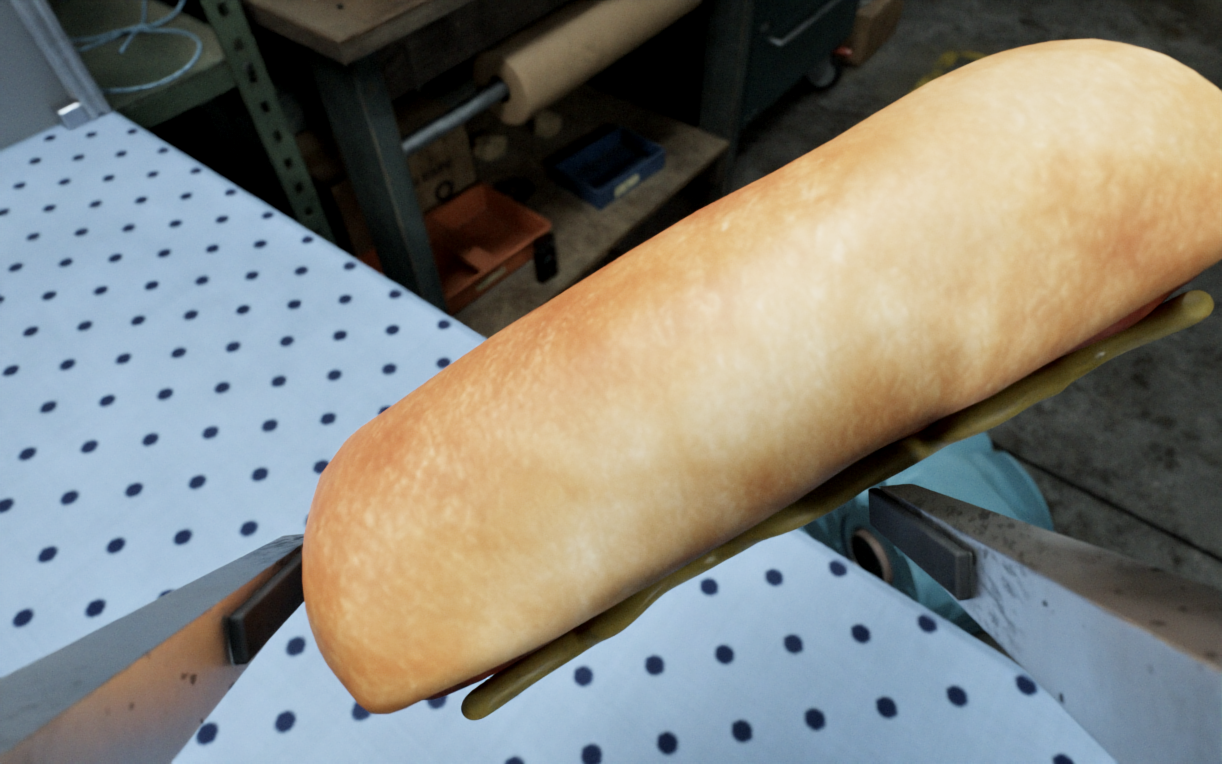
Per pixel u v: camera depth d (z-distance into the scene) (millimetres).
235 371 470
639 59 1854
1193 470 1403
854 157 94
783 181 98
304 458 428
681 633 362
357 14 771
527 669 119
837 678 348
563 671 351
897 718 337
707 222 99
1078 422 1475
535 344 99
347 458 106
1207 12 2619
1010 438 1451
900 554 974
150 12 862
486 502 95
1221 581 1261
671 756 327
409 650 97
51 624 366
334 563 99
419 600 96
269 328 494
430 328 494
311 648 358
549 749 329
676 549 97
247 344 485
